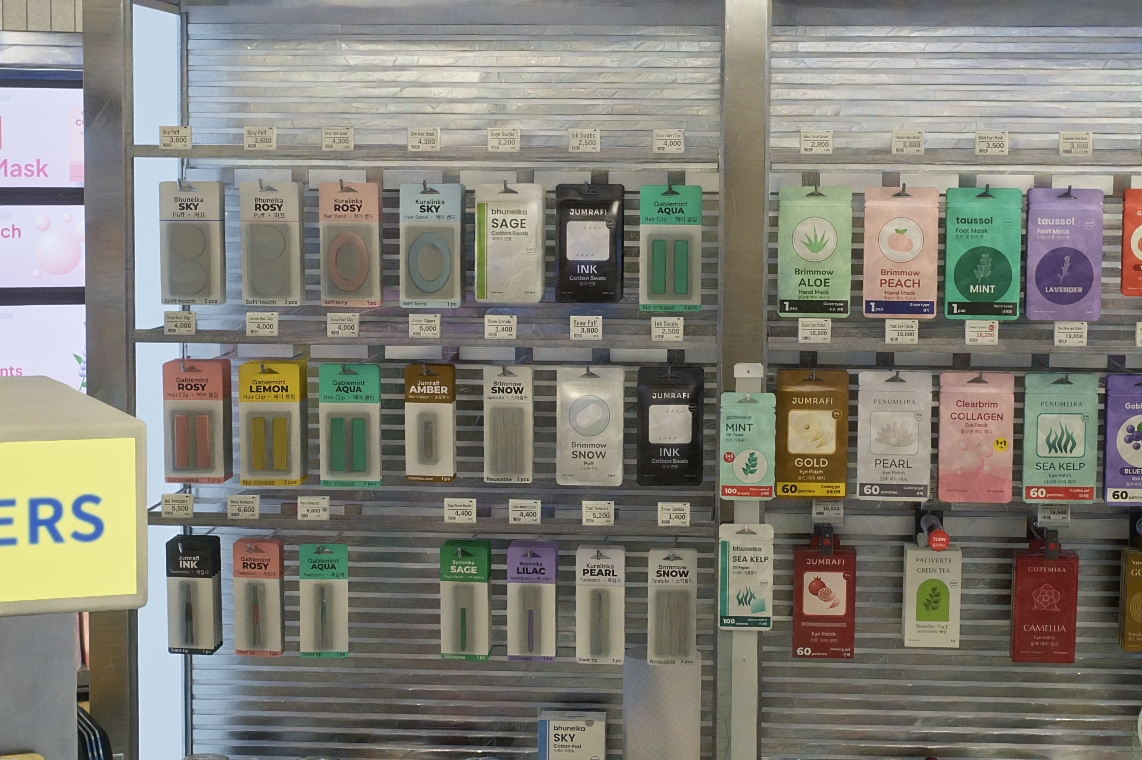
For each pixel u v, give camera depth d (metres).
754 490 3.582
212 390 3.739
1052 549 3.713
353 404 3.709
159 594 3.908
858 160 3.547
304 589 3.736
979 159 3.534
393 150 3.609
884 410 3.652
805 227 3.628
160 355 3.893
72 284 6.786
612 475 3.687
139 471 1.821
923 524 3.865
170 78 3.935
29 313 6.750
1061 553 3.780
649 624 3.709
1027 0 4.239
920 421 3.646
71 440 1.800
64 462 1.800
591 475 3.687
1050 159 3.527
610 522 3.623
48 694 1.856
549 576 3.715
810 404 3.658
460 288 3.733
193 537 3.791
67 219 6.764
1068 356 3.902
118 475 1.815
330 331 3.628
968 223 3.606
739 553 3.591
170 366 3.736
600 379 3.678
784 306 3.643
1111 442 3.622
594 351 3.951
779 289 3.642
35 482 1.793
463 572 3.725
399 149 3.608
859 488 3.668
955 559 3.814
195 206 3.716
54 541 1.802
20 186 6.712
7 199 6.695
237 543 3.742
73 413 1.864
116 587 1.822
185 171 3.975
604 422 3.678
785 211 3.630
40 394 2.008
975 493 3.653
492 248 3.665
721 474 3.583
